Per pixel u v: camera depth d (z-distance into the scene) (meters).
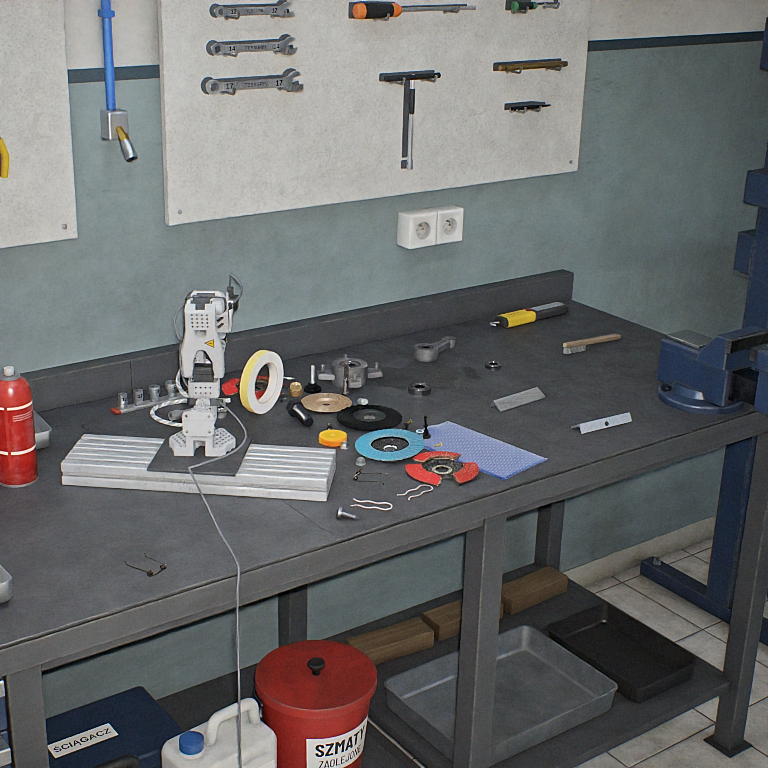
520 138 2.893
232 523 1.987
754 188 3.019
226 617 2.865
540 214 3.055
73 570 1.836
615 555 3.652
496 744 2.533
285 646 2.513
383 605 3.154
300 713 2.326
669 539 3.786
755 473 2.698
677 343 2.517
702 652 3.309
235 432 2.322
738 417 2.474
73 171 2.281
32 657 1.683
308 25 2.473
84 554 1.881
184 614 1.812
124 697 2.596
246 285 2.619
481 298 2.971
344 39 2.532
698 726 3.010
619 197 3.201
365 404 2.436
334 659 2.475
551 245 3.110
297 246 2.664
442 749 2.586
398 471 2.183
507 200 2.977
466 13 2.692
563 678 2.857
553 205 3.072
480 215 2.942
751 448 3.264
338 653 2.495
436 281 2.925
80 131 2.303
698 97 3.260
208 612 1.884
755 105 3.404
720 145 3.370
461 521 2.095
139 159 2.389
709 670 2.905
